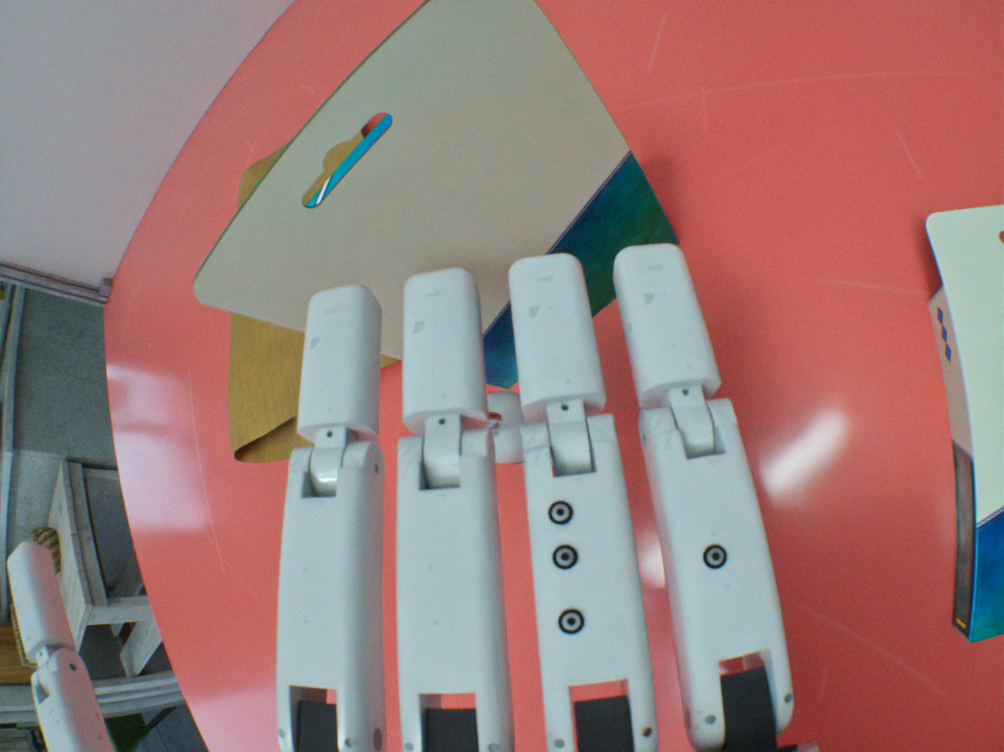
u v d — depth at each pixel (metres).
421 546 0.070
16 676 0.760
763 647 0.056
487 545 0.070
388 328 0.144
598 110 0.113
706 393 0.085
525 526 0.207
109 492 0.834
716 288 0.182
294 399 0.265
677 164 0.196
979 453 0.108
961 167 0.131
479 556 0.069
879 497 0.141
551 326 0.085
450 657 0.061
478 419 0.086
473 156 0.108
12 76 0.270
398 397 0.250
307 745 0.056
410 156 0.099
